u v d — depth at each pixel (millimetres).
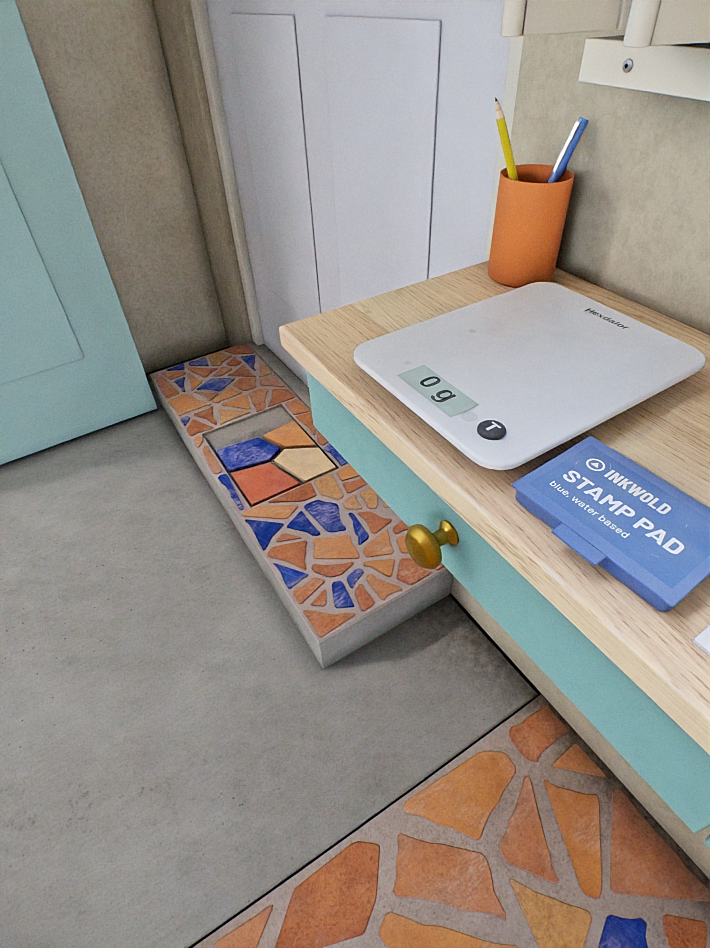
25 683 976
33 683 975
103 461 1423
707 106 380
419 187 738
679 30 212
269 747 882
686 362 382
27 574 1158
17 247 1148
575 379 371
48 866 767
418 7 616
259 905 729
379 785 835
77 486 1356
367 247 911
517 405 351
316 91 862
